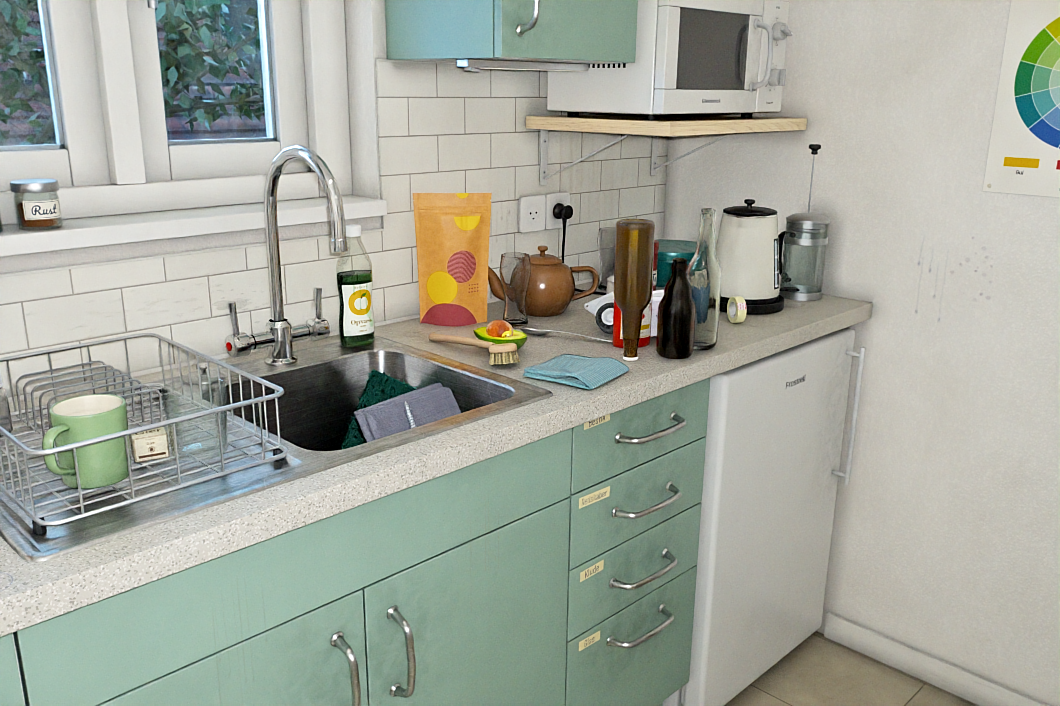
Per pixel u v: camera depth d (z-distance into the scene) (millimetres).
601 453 1572
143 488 1123
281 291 1581
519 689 1547
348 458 1201
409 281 1924
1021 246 1895
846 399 2184
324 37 1767
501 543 1434
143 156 1602
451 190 1953
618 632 1729
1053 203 1838
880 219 2092
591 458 1555
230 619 1106
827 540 2280
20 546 963
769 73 1968
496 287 1954
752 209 2002
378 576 1263
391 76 1785
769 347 1832
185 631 1065
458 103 1917
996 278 1942
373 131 1801
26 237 1361
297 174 1789
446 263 1849
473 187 1996
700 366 1664
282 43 1743
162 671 1055
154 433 1154
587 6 1685
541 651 1568
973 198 1942
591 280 2336
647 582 1683
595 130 1927
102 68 1500
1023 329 1924
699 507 1847
